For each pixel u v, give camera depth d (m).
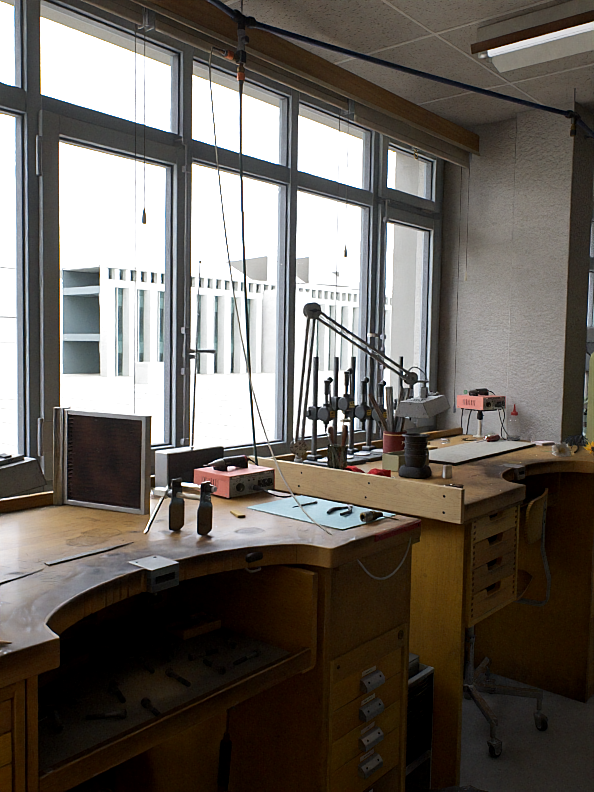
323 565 1.556
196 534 1.637
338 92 2.767
